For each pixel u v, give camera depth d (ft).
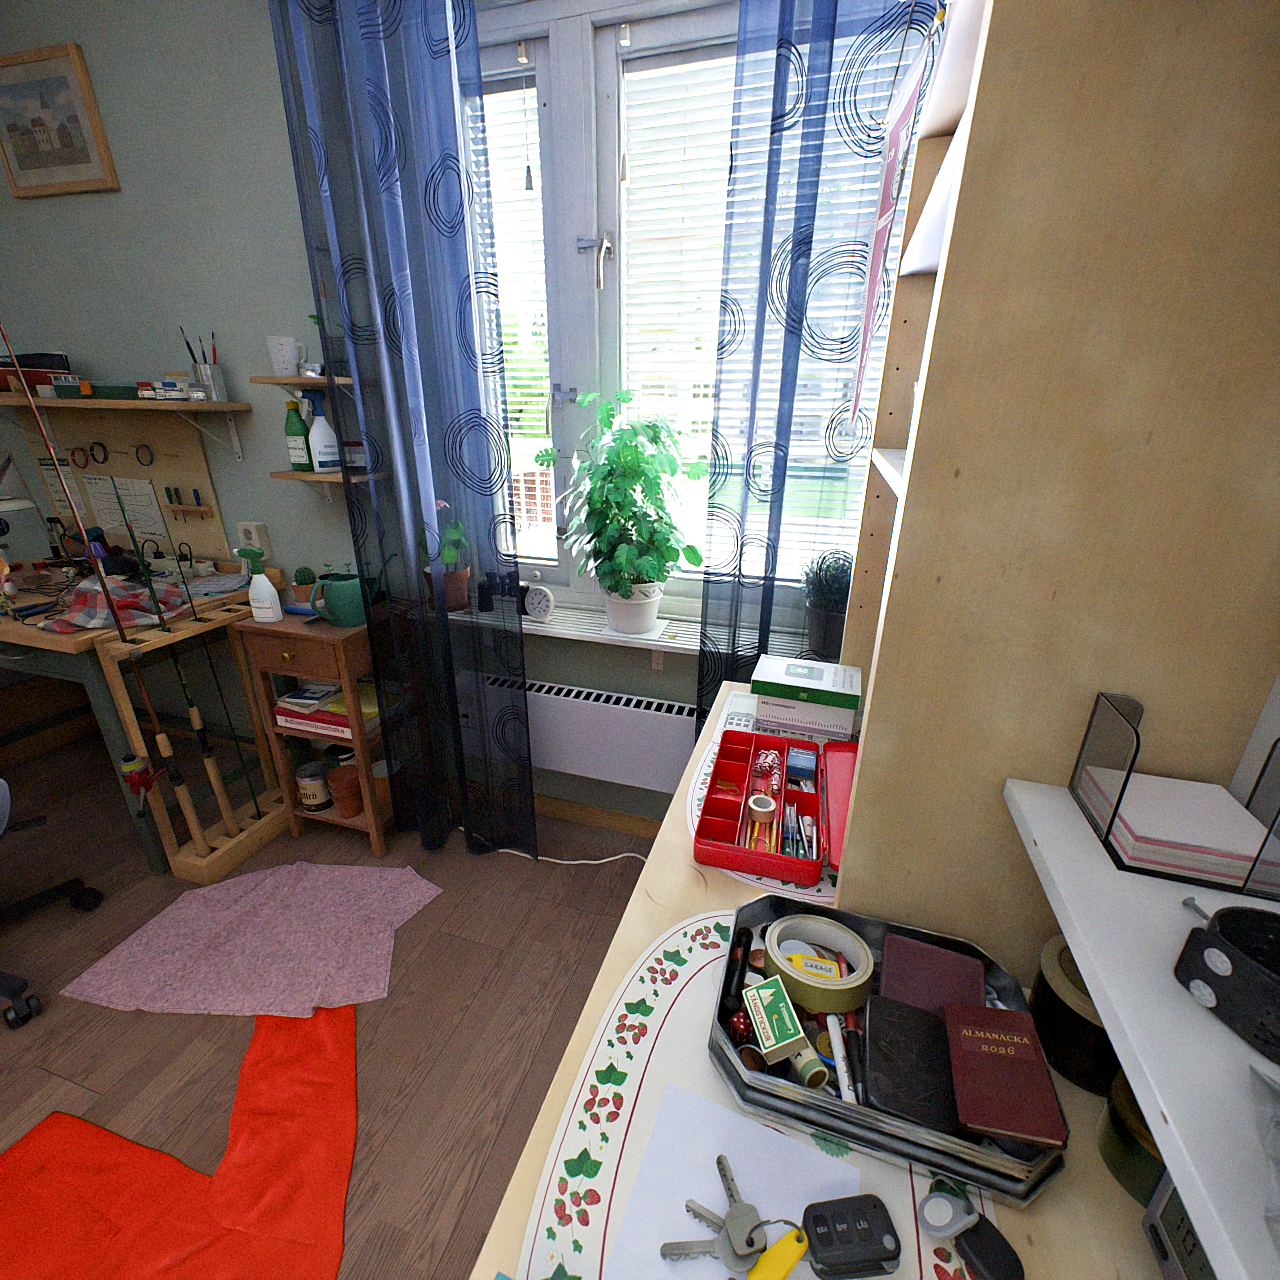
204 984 4.578
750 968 1.906
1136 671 1.488
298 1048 4.118
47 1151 3.581
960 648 1.594
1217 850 1.283
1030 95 1.202
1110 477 1.370
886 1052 1.551
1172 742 1.519
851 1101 1.485
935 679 1.642
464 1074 3.982
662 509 4.461
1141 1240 1.330
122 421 6.375
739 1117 1.523
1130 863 1.341
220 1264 3.116
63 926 5.103
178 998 4.473
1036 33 1.172
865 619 3.453
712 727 3.388
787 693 3.230
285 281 5.295
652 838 6.131
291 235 5.133
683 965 1.931
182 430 6.172
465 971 4.695
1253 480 1.299
